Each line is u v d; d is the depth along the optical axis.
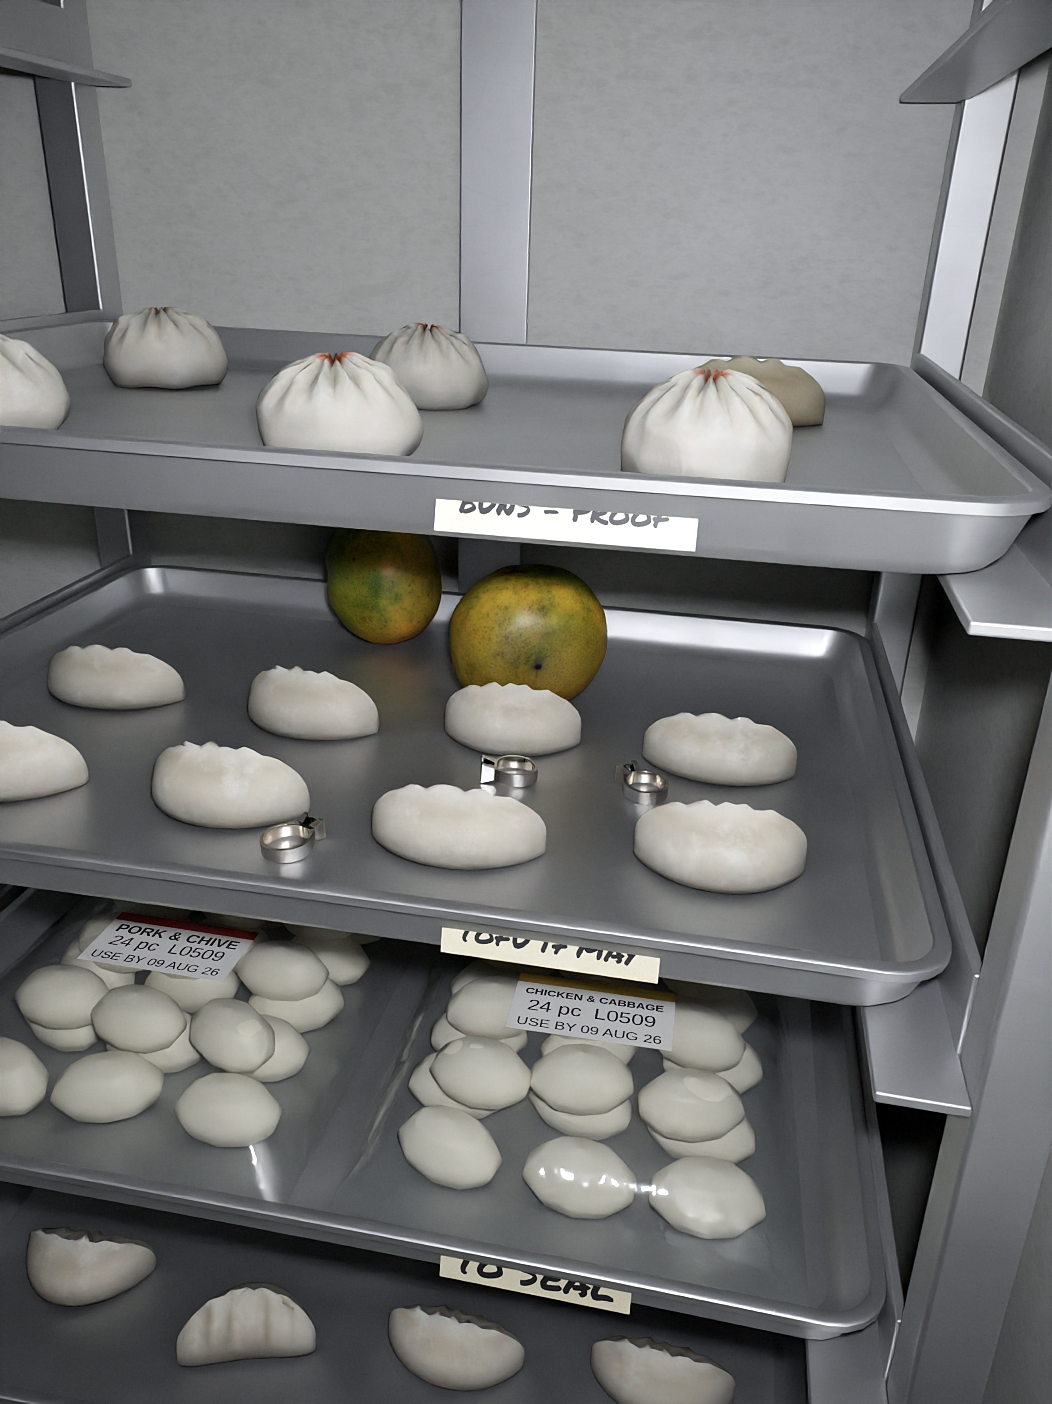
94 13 0.620
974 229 0.556
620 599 0.693
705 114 0.582
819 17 0.557
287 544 0.721
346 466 0.310
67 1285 0.577
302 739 0.527
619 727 0.556
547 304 0.633
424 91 0.603
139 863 0.387
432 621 0.682
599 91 0.587
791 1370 0.558
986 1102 0.325
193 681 0.592
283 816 0.453
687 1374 0.535
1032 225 0.541
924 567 0.301
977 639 0.556
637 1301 0.423
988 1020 0.320
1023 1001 0.310
